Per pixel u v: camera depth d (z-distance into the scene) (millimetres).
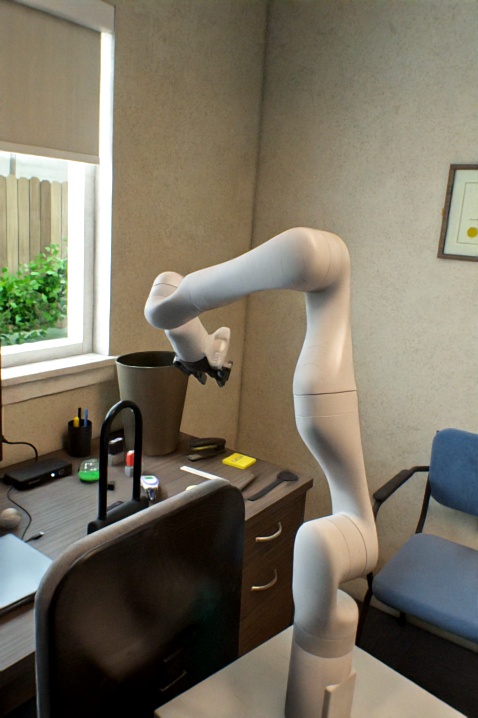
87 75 1776
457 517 2181
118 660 915
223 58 2191
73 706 869
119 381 1866
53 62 1678
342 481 869
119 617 902
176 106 2046
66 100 1734
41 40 1636
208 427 2540
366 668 1039
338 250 861
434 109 2033
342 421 839
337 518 866
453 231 2040
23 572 1227
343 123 2230
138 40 1863
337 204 2287
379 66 2122
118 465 1818
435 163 2056
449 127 2013
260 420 2642
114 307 1985
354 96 2191
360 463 857
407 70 2068
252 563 1663
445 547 2017
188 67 2057
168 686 1002
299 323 2456
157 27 1914
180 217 2161
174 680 1016
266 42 2370
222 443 1957
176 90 2032
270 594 1781
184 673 1033
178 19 1980
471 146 1981
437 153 2048
